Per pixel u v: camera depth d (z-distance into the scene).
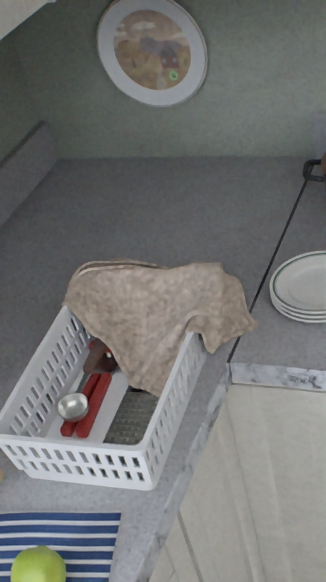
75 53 1.568
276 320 1.227
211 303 1.107
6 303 1.402
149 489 1.029
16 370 1.261
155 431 0.995
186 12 1.412
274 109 1.527
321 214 1.417
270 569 1.679
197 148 1.652
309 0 1.343
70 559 0.972
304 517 1.493
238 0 1.383
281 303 1.196
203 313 1.096
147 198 1.575
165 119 1.622
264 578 1.704
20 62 1.622
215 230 1.443
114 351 1.174
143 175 1.648
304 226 1.399
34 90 1.667
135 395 1.158
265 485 1.453
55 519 1.020
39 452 1.020
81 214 1.579
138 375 1.146
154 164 1.675
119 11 1.454
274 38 1.417
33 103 1.689
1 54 1.557
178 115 1.605
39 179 1.715
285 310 1.197
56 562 0.906
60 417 1.155
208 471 1.274
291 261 1.271
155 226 1.492
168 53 1.493
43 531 1.011
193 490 1.232
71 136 1.729
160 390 1.141
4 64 1.571
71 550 0.982
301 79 1.461
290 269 1.262
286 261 1.271
